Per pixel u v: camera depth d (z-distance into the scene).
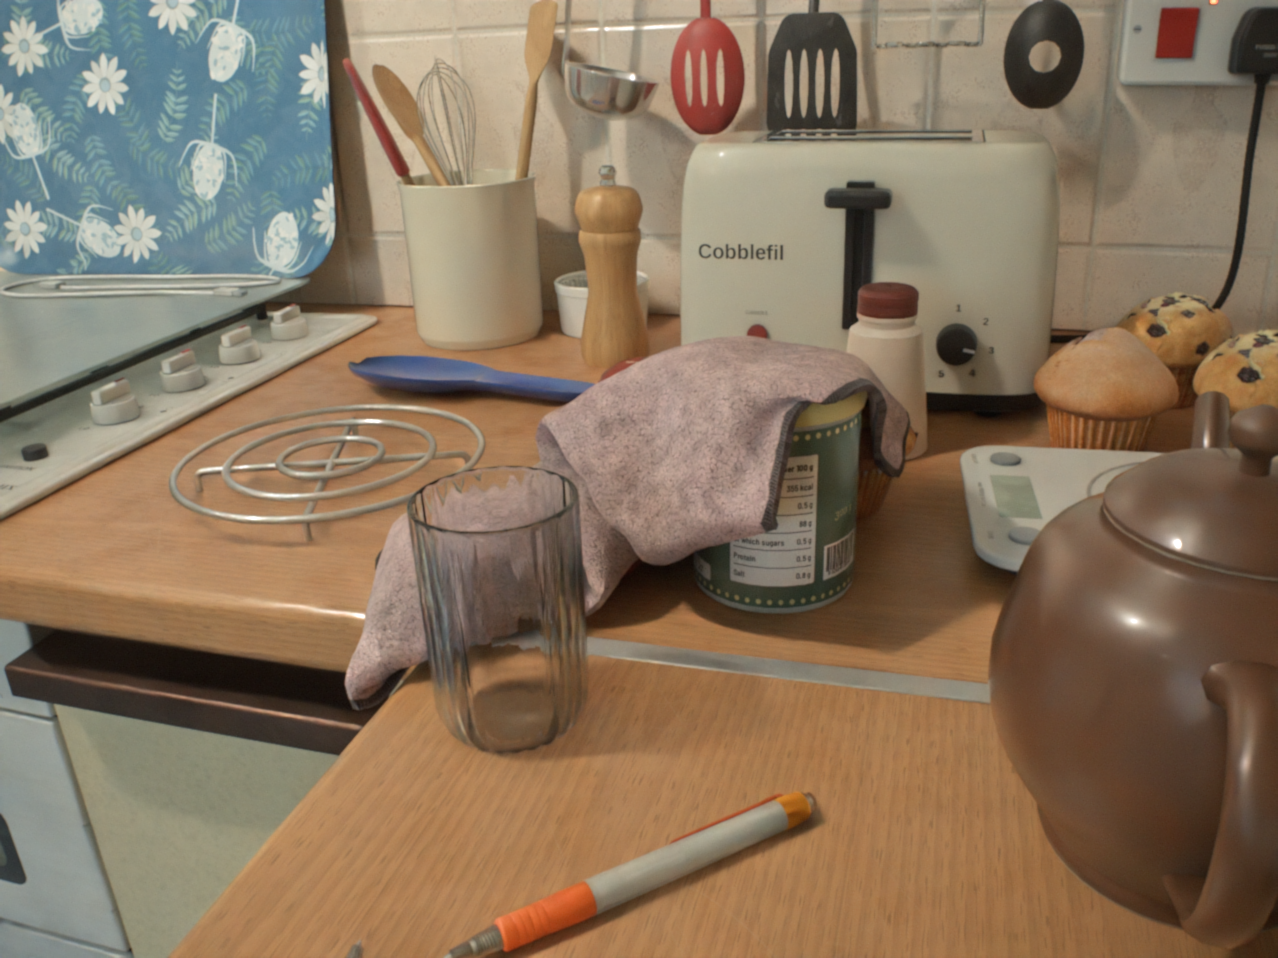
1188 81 0.831
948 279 0.719
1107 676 0.295
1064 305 0.956
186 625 0.564
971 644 0.483
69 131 1.143
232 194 1.104
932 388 0.750
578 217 0.871
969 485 0.600
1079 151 0.904
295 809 0.396
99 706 0.609
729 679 0.464
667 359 0.513
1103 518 0.325
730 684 0.461
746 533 0.457
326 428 0.790
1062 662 0.308
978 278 0.714
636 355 0.904
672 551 0.477
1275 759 0.240
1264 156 0.865
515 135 1.039
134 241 1.152
